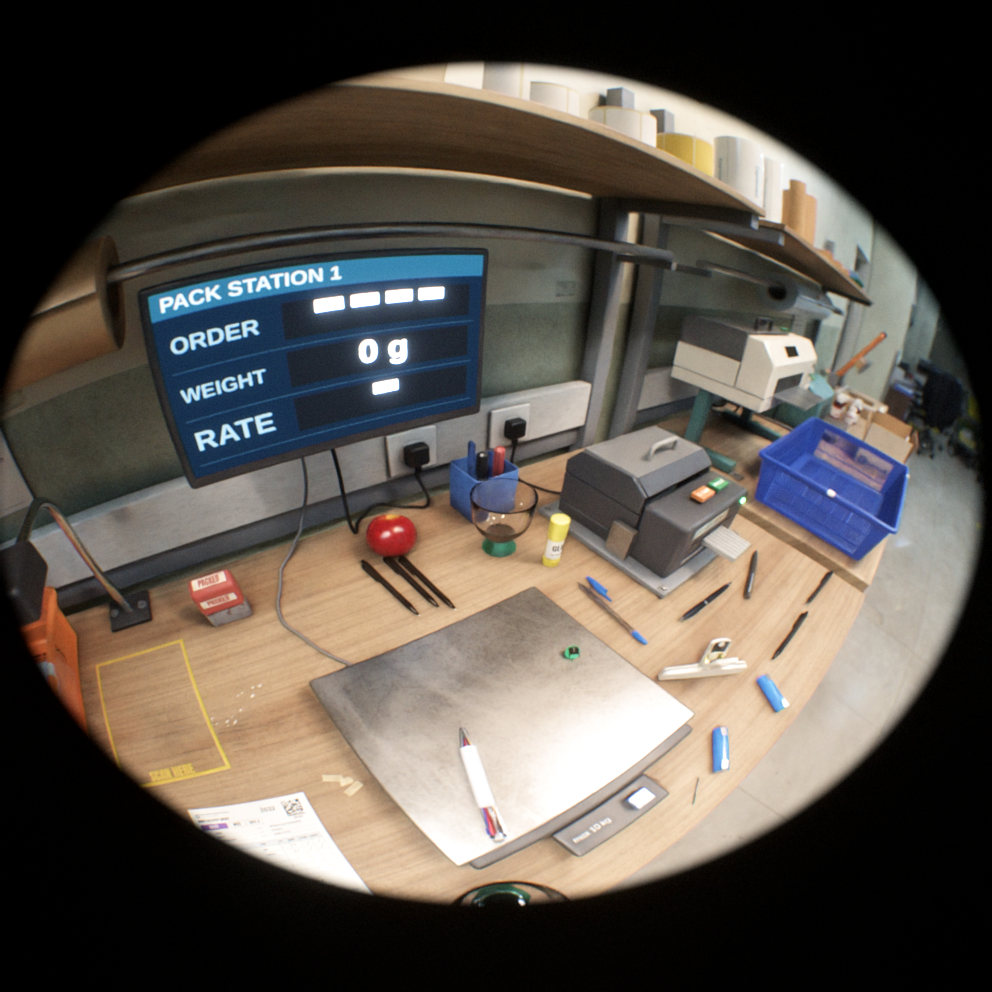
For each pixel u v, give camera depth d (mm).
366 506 726
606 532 653
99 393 380
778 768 861
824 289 1530
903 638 1232
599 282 730
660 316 938
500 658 437
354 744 329
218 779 285
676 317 977
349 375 397
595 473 628
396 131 247
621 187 482
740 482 859
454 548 655
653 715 366
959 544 1800
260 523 616
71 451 385
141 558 492
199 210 326
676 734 351
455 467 680
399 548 591
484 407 732
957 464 3154
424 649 443
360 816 284
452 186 490
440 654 438
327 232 324
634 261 658
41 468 358
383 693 388
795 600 552
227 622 484
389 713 367
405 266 358
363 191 431
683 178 343
